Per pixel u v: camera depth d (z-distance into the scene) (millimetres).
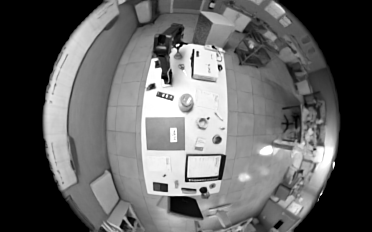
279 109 1900
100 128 1132
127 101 1379
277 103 1890
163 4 1057
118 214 763
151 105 728
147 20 1190
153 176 711
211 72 706
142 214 1298
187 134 764
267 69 1893
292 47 1277
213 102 800
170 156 740
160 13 1401
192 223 1465
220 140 752
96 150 968
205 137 785
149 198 1368
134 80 1401
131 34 1297
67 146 323
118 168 1305
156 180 713
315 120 1725
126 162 1343
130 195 1302
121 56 1343
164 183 719
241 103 1677
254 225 1463
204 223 1510
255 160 1715
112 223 430
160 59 430
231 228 817
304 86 1646
